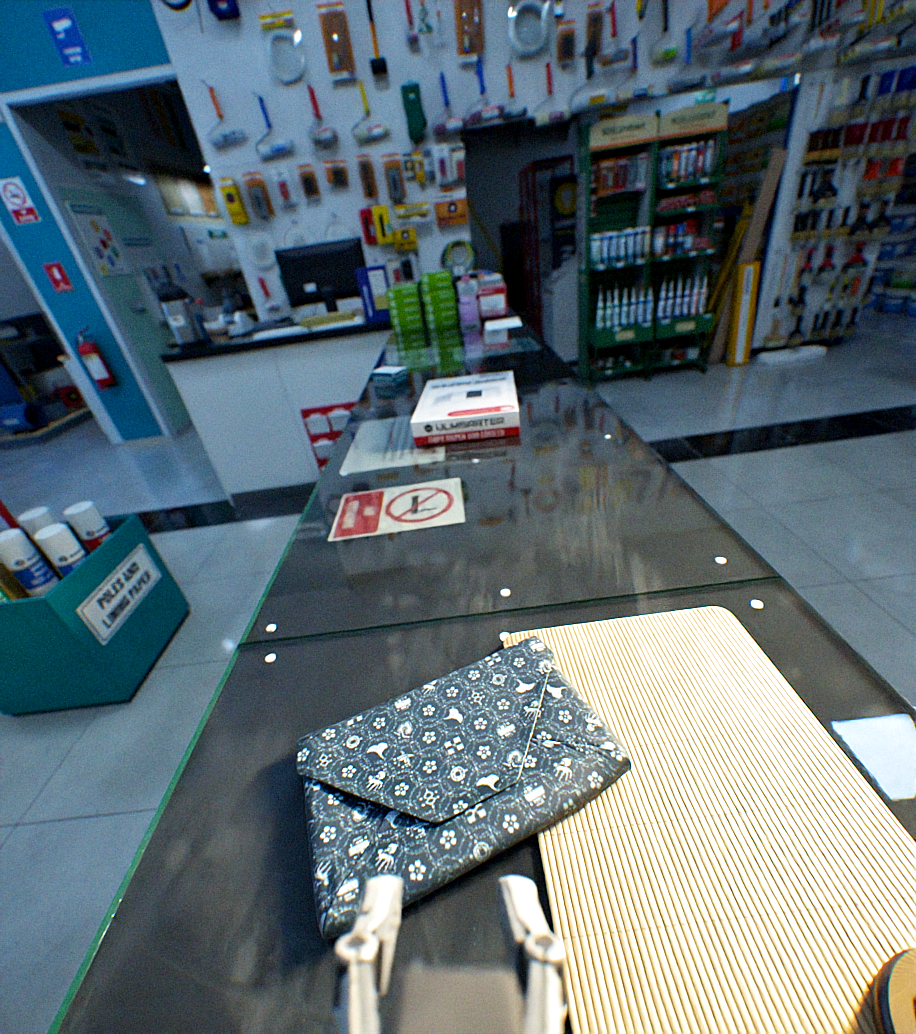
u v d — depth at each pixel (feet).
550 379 4.134
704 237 12.891
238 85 10.774
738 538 1.893
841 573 6.230
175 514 10.546
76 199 12.555
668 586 1.721
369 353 8.873
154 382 14.742
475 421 3.016
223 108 10.975
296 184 11.793
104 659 5.618
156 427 14.990
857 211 12.577
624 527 2.075
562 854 1.003
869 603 5.737
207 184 19.996
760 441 9.753
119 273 13.752
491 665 1.407
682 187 12.806
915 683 4.779
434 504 2.480
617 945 0.868
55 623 5.164
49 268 12.542
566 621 1.641
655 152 11.627
